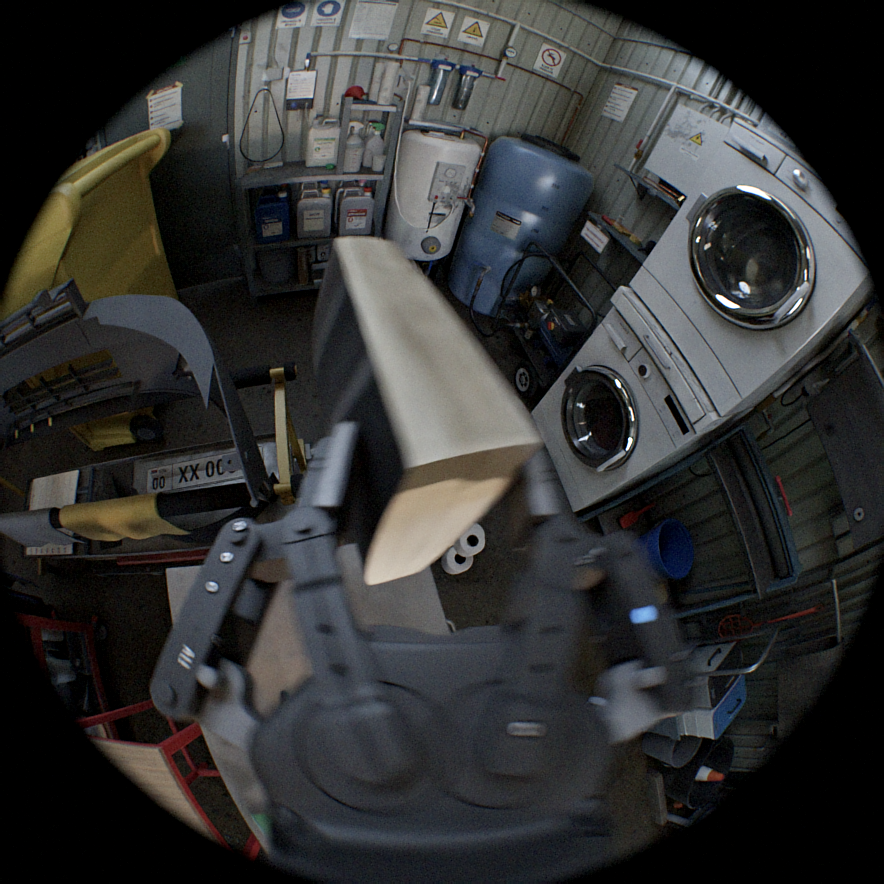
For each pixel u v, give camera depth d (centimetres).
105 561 87.6
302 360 165.0
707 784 61.5
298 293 190.0
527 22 64.3
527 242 162.3
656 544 118.0
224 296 176.5
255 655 35.9
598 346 124.4
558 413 157.7
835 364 52.1
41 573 56.9
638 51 59.8
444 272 233.7
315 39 61.8
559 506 9.7
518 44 80.6
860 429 35.2
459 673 5.7
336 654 5.3
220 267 172.5
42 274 32.8
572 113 127.7
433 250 167.2
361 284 13.6
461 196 147.0
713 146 60.8
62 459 96.6
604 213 149.2
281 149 119.3
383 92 89.2
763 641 80.8
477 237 173.7
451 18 63.0
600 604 8.7
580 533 8.5
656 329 92.2
